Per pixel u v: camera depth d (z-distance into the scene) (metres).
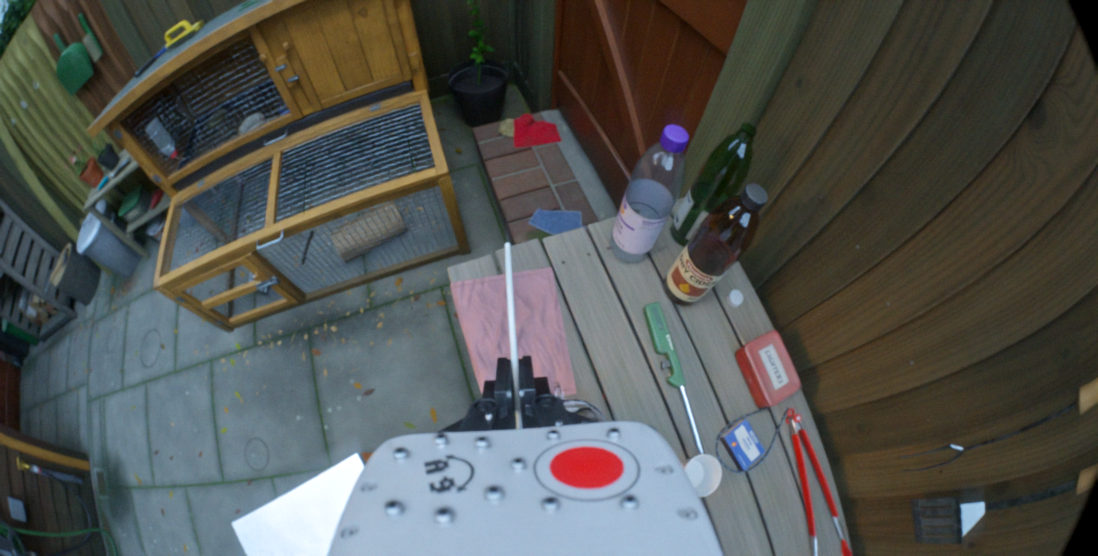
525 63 1.698
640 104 0.984
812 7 0.330
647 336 0.609
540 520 0.073
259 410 1.196
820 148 0.433
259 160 1.129
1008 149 0.130
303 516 0.461
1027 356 0.125
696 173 0.733
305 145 1.821
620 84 1.008
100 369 1.168
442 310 1.402
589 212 1.406
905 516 0.302
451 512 0.074
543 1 1.161
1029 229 0.118
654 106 0.921
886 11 0.219
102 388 1.119
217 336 1.325
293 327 1.360
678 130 0.431
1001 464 0.133
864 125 0.336
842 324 0.467
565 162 1.520
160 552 0.790
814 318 0.536
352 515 0.076
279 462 1.110
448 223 1.576
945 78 0.183
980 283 0.207
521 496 0.082
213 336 1.324
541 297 0.639
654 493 0.080
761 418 0.537
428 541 0.067
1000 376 0.169
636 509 0.075
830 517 0.437
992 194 0.169
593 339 0.607
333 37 0.914
